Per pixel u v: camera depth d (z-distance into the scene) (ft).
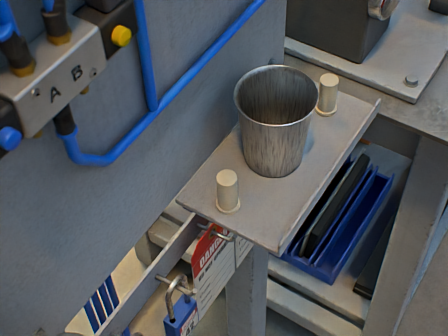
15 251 1.405
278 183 2.017
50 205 1.446
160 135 1.748
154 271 2.096
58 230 1.515
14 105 1.094
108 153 1.529
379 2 2.185
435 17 2.627
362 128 2.108
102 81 1.422
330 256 4.394
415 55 2.495
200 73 1.799
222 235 2.198
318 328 4.215
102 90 1.435
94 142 1.492
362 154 4.515
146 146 1.707
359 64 2.473
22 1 1.126
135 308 2.088
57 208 1.474
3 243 1.358
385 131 2.893
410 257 3.131
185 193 2.003
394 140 2.900
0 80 1.112
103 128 1.500
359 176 4.430
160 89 1.649
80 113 1.401
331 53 2.515
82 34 1.180
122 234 1.795
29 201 1.375
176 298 5.067
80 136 1.436
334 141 2.115
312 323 4.216
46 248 1.503
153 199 1.870
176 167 1.913
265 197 1.986
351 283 4.281
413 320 4.907
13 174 1.294
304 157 2.077
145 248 4.862
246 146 1.969
